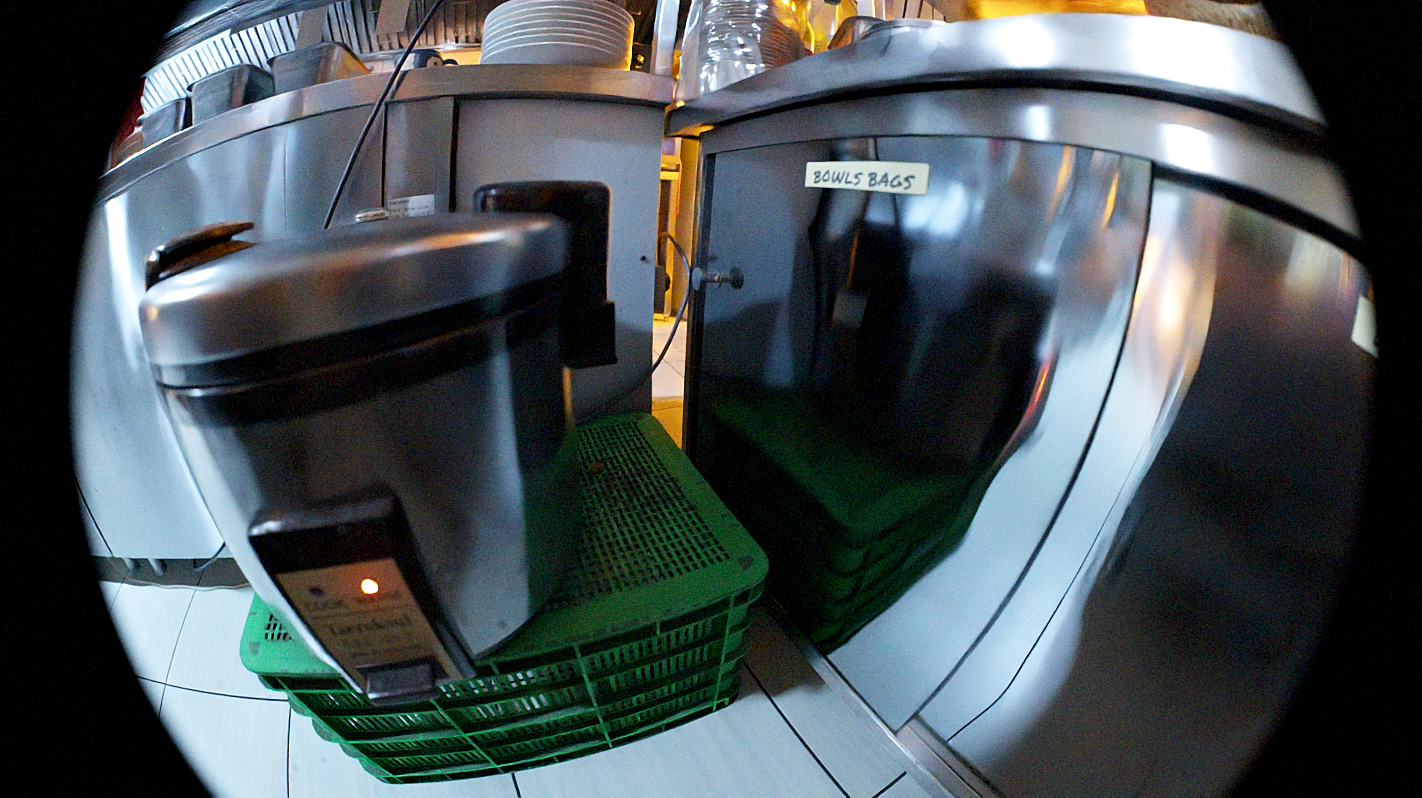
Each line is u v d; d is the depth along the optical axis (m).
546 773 0.372
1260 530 0.088
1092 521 0.201
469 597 0.236
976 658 0.281
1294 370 0.073
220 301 0.092
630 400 0.737
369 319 0.150
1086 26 0.112
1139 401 0.172
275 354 0.118
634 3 1.792
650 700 0.434
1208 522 0.124
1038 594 0.235
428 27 1.443
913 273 0.300
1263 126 0.055
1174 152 0.111
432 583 0.202
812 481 0.442
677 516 0.480
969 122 0.225
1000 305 0.240
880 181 0.309
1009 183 0.215
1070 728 0.183
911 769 0.309
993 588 0.254
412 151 0.409
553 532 0.318
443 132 0.415
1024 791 0.201
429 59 0.474
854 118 0.314
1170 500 0.150
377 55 1.436
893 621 0.347
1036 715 0.216
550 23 0.423
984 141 0.222
